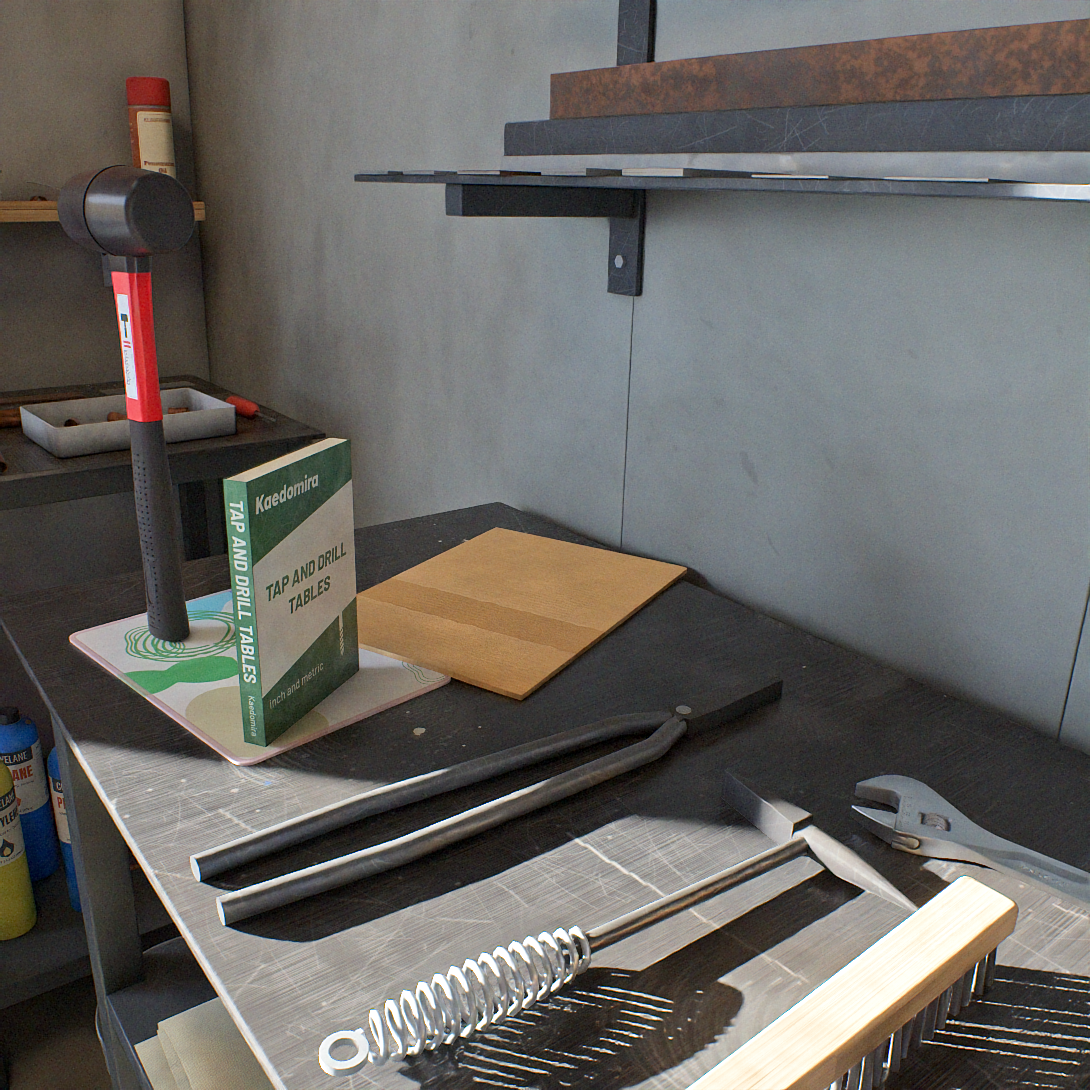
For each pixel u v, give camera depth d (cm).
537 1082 39.5
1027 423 66.0
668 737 62.9
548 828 55.5
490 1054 40.7
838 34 71.8
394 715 67.0
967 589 71.7
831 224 75.3
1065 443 64.3
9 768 151.5
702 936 47.6
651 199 89.6
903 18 67.7
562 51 95.4
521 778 60.2
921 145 61.7
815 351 78.6
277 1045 40.8
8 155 158.1
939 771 61.9
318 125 136.8
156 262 176.4
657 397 93.6
